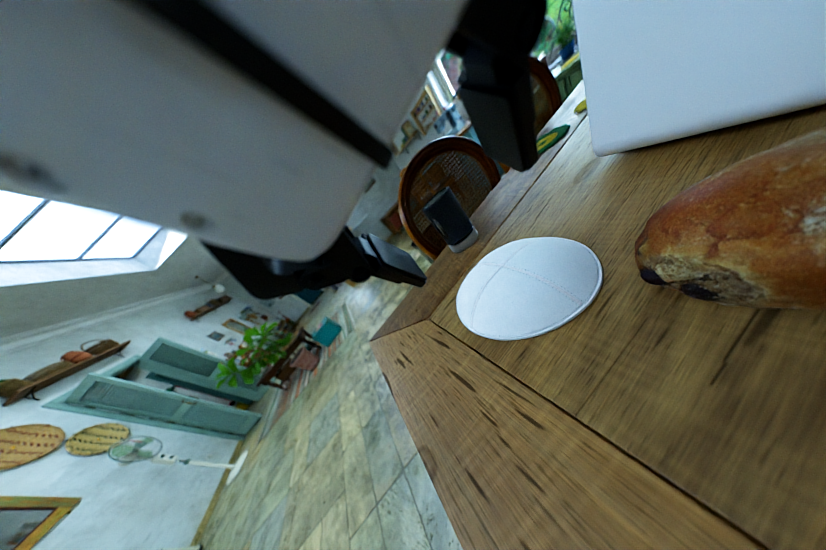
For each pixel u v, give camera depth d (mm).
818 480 63
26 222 1837
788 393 76
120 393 2293
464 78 67
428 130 3108
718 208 89
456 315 256
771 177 78
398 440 1056
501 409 149
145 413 2454
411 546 713
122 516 1772
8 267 1908
